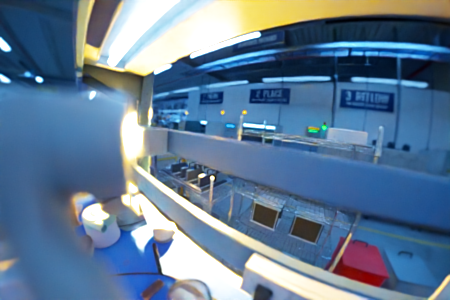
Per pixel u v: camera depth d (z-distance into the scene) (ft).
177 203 1.346
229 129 10.858
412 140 5.663
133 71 1.784
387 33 6.995
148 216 1.731
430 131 4.840
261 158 0.738
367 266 1.652
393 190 0.374
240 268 0.907
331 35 10.115
